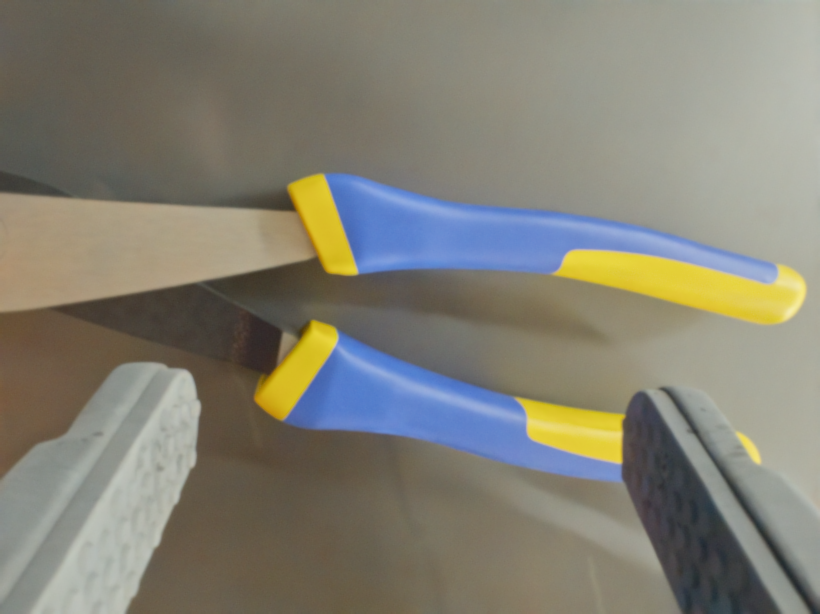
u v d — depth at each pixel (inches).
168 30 5.48
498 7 5.89
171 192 5.63
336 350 5.17
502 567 6.52
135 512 3.30
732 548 2.97
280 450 6.03
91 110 5.46
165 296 5.31
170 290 5.31
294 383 5.15
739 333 6.64
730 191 6.44
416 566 6.37
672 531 3.56
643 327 6.46
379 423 5.28
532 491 6.48
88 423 3.41
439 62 5.86
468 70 5.91
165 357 5.78
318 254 5.10
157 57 5.49
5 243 4.89
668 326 6.50
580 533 6.61
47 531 2.73
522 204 6.13
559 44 6.01
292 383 5.15
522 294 6.23
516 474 6.43
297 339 5.32
